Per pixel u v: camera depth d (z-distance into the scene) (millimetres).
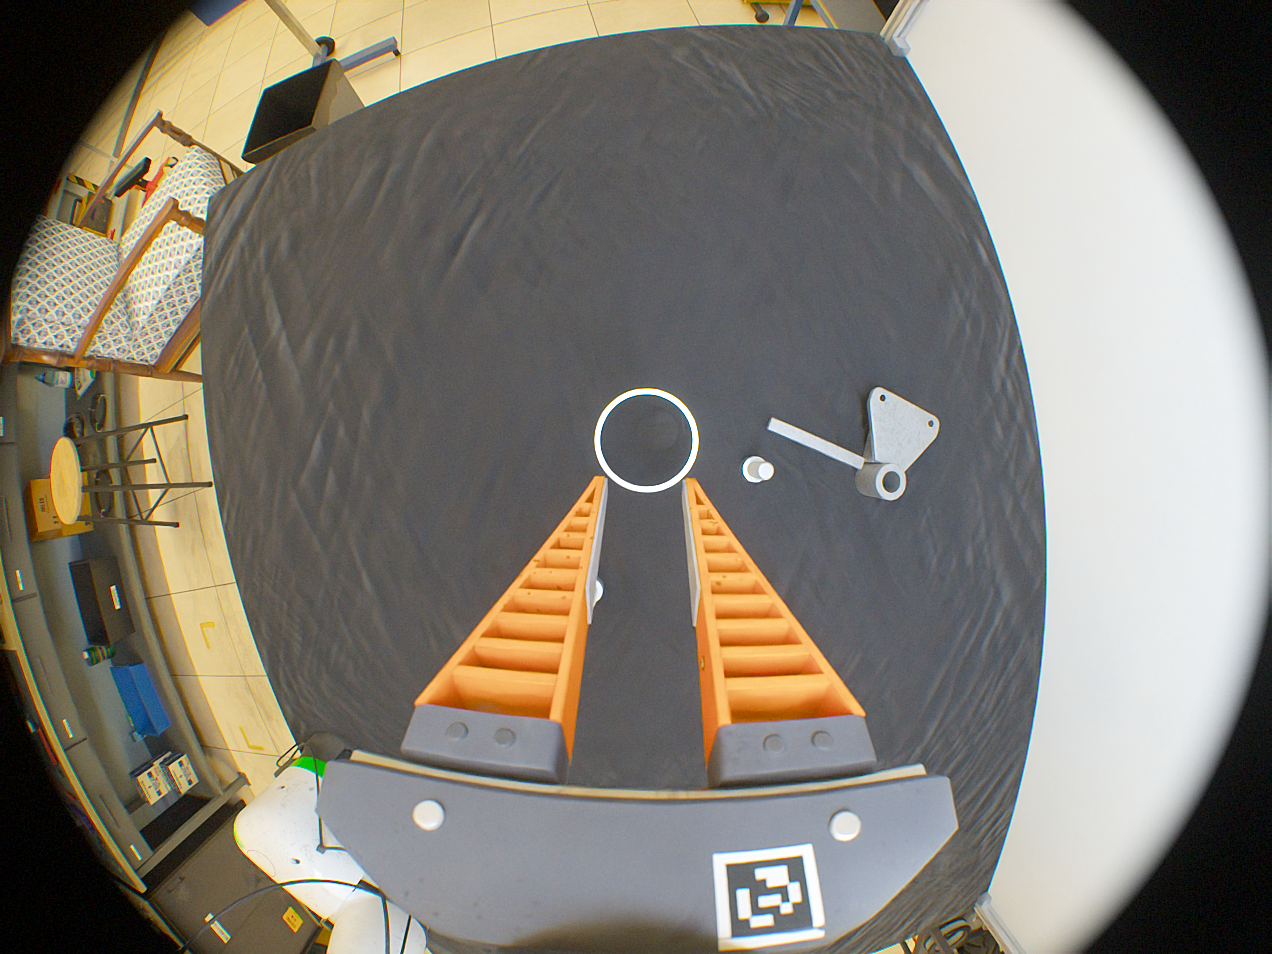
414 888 54
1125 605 393
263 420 565
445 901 53
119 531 1246
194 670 1488
